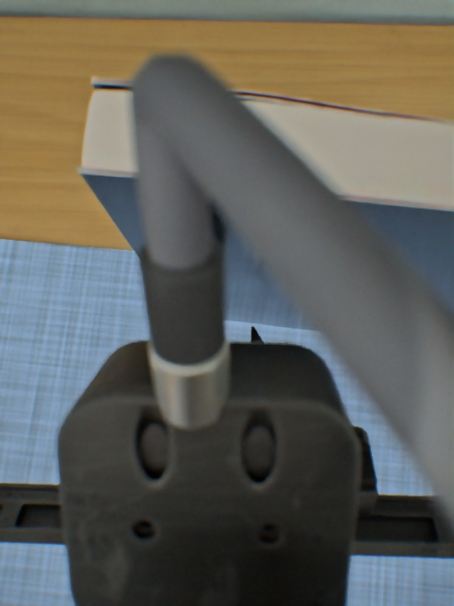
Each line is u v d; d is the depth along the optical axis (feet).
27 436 1.010
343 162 0.367
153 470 0.260
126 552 0.267
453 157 0.366
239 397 0.242
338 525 0.257
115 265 1.071
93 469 0.254
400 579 0.949
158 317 0.198
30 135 1.134
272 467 0.256
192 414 0.233
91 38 1.176
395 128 0.371
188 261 0.180
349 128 0.372
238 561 0.265
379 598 0.944
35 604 0.954
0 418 1.018
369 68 1.148
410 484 0.980
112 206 0.434
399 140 0.369
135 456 0.250
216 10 1.218
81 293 1.061
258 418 0.245
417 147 0.368
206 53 1.163
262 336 1.037
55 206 1.103
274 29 1.171
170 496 0.256
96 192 0.405
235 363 0.284
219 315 0.204
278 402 0.240
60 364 1.035
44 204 1.104
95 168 0.370
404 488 0.979
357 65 1.150
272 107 0.376
